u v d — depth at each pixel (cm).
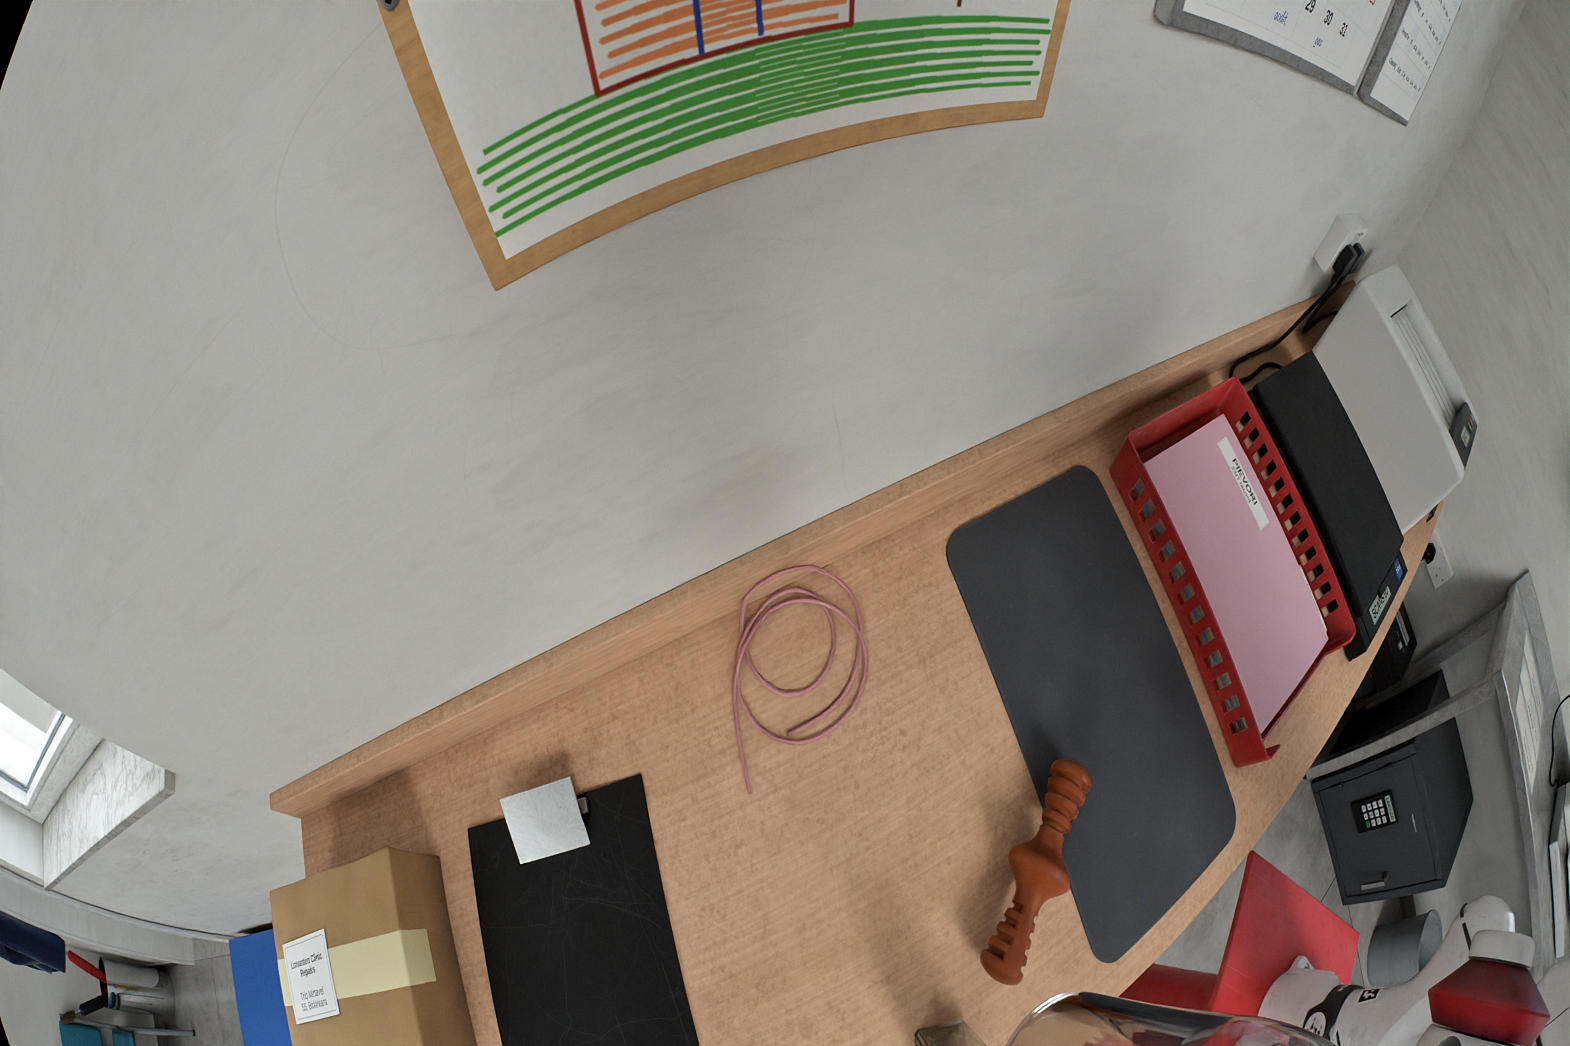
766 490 46.3
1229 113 30.9
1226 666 48.8
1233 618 52.9
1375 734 108.6
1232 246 47.5
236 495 18.5
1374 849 98.1
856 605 56.8
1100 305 46.5
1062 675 54.1
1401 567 53.8
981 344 43.7
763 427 39.8
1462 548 79.5
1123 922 44.7
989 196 31.4
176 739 24.8
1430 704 86.3
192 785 30.2
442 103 13.8
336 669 34.0
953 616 56.8
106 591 12.4
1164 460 60.5
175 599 18.2
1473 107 35.7
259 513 20.5
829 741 52.3
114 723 16.9
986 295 39.0
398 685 40.6
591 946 44.3
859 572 58.5
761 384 36.3
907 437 49.9
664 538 44.6
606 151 18.9
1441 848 70.6
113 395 8.7
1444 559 86.0
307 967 31.7
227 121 8.3
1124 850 47.3
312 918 33.9
